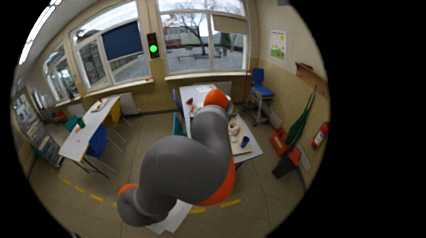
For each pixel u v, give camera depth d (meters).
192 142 0.195
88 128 1.299
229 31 1.503
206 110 0.328
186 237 0.528
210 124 0.281
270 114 1.558
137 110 2.525
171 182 0.149
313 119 0.440
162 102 2.468
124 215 0.244
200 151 0.176
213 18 1.387
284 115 1.186
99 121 1.417
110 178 1.299
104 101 1.965
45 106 2.485
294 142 0.850
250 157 0.662
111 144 1.941
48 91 2.079
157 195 0.182
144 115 2.657
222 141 0.241
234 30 1.470
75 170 1.321
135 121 2.500
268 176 0.867
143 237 0.534
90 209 0.741
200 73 2.076
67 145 1.001
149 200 0.187
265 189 0.731
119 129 2.318
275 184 0.694
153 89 2.273
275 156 1.064
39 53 1.044
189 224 0.690
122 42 1.684
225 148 0.225
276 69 1.238
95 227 0.485
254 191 0.797
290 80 0.928
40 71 1.548
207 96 0.464
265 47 1.345
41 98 2.215
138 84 2.052
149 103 2.483
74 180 1.121
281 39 0.808
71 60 1.683
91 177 1.264
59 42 1.314
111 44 1.679
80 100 2.398
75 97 2.354
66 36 1.258
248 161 1.221
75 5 0.642
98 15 1.241
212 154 0.184
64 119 2.905
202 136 0.282
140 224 0.235
